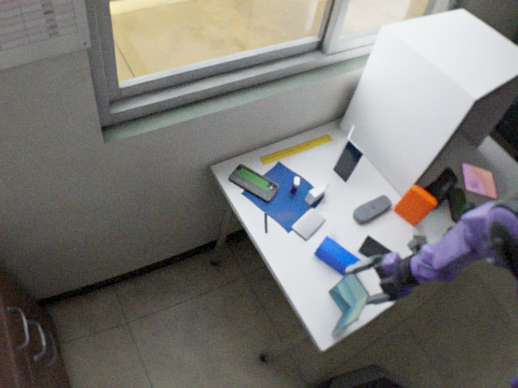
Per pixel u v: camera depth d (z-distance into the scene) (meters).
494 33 0.991
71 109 0.796
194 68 1.008
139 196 1.140
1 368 0.703
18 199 0.930
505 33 1.608
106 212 1.133
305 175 1.133
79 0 0.626
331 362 1.273
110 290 1.563
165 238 1.431
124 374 1.282
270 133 1.190
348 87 1.201
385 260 0.649
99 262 1.367
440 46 0.898
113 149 0.941
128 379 1.266
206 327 1.433
